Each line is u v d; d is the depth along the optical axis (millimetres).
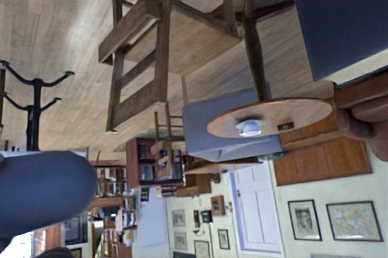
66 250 80
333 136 3705
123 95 2804
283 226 4521
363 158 3541
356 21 293
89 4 1550
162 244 7340
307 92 3283
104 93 2710
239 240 5310
